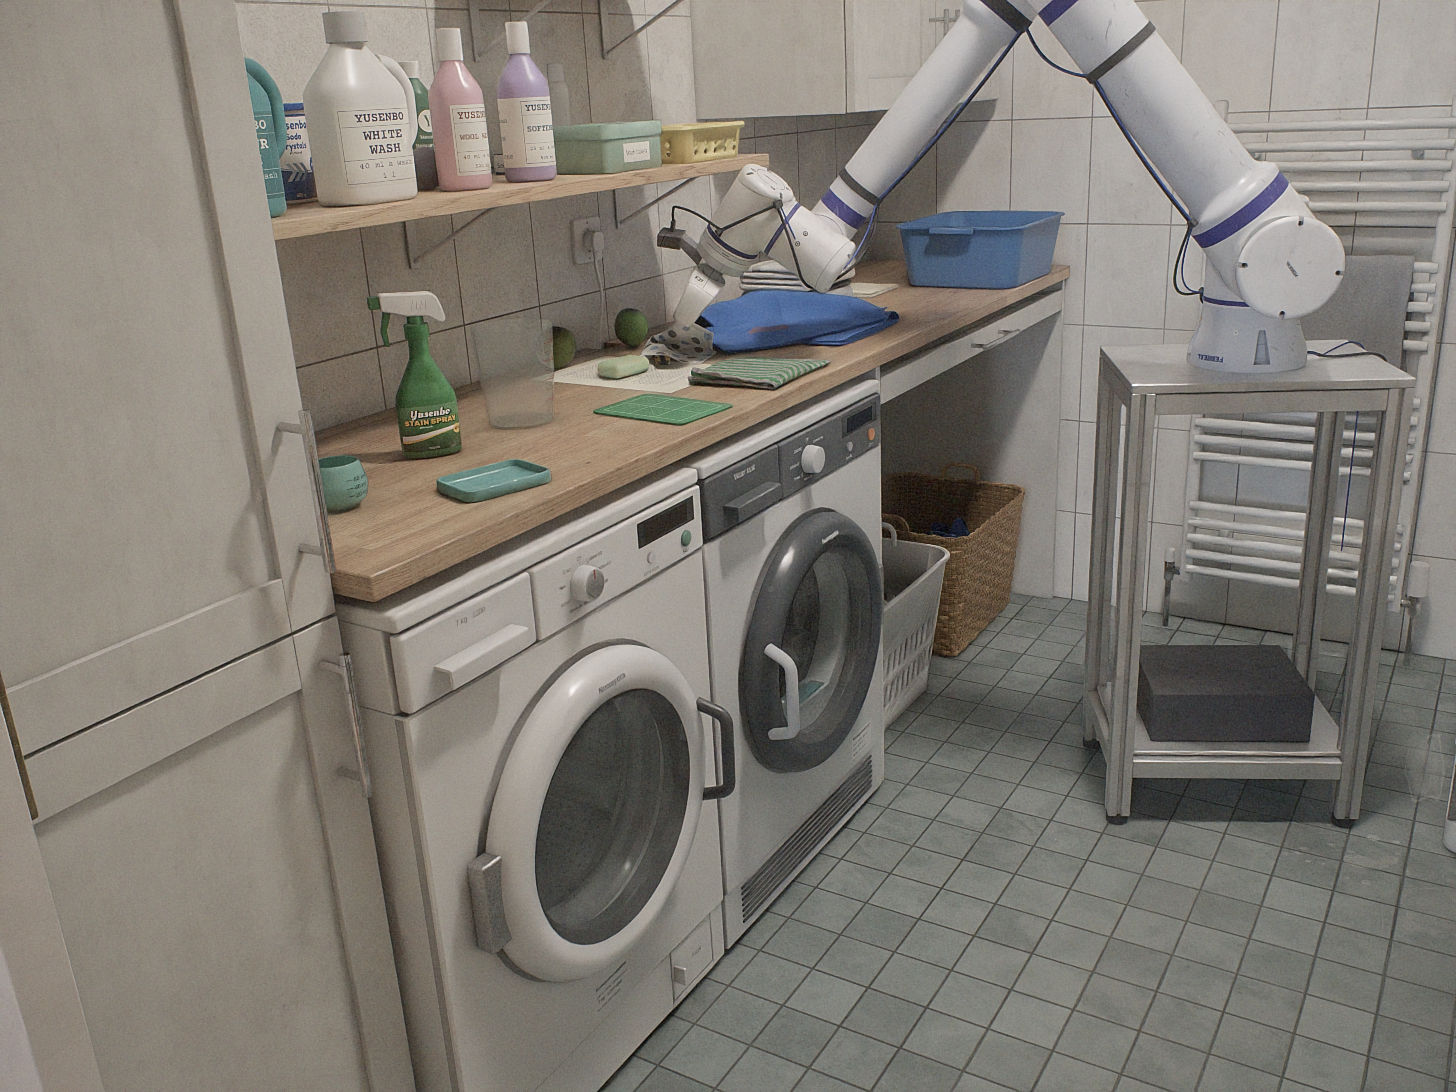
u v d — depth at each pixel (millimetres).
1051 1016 1950
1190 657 2533
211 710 1242
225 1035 1320
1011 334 2804
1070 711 2874
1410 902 2169
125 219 1107
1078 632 3276
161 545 1180
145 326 1136
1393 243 2818
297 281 1868
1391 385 2105
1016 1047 1891
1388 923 2120
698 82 2651
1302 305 1973
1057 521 3433
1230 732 2405
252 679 1279
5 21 1000
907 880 2299
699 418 1881
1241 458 3036
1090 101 3055
